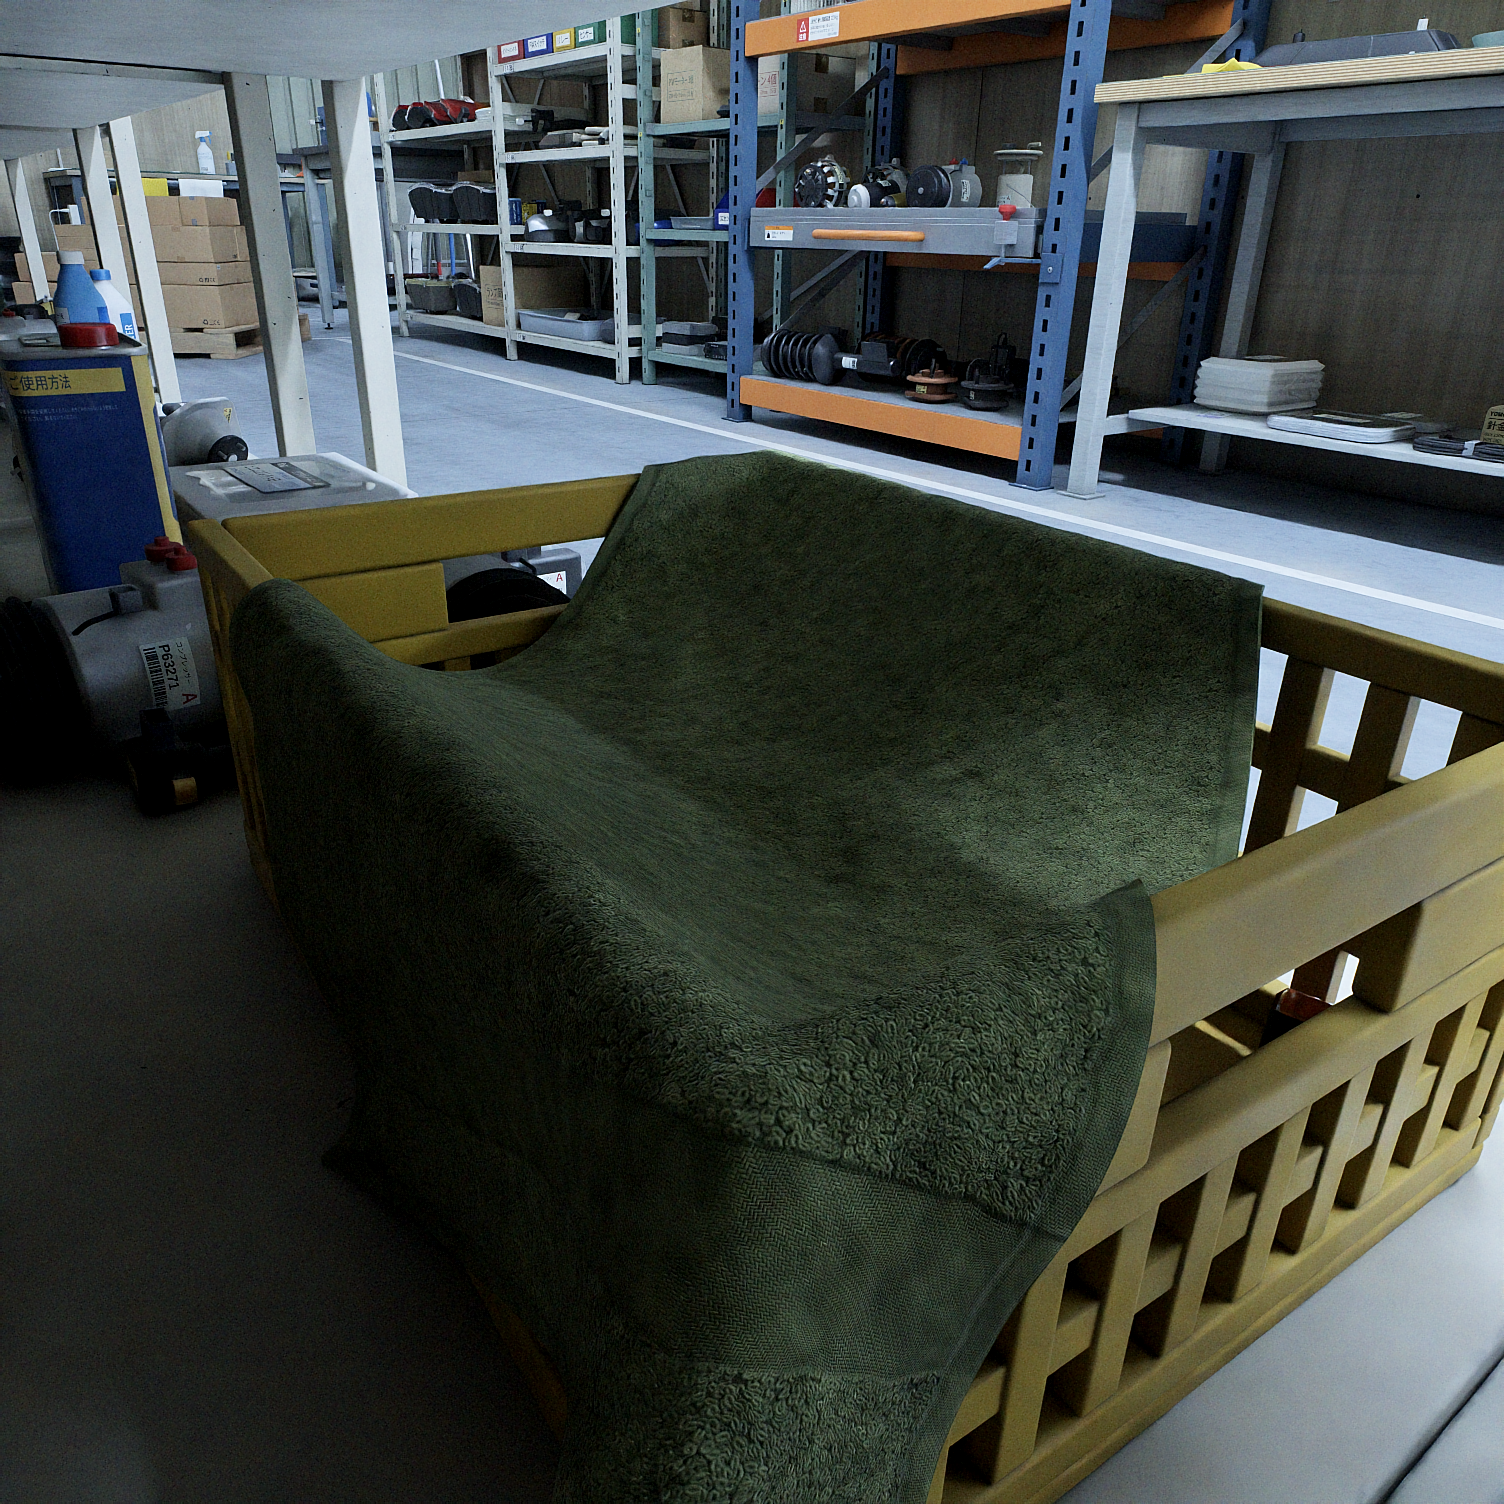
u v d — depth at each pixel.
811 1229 0.191
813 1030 0.208
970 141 3.249
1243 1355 0.379
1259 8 2.492
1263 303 2.691
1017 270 3.164
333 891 0.369
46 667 0.703
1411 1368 0.375
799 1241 0.190
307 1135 0.462
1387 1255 0.417
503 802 0.288
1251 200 2.574
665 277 4.583
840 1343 0.198
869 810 0.475
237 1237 0.416
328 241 7.229
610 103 3.822
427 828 0.291
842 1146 0.195
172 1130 0.464
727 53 3.629
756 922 0.351
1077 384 2.603
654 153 3.989
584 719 0.545
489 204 4.897
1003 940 0.238
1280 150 2.522
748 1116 0.191
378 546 0.612
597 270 4.921
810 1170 0.192
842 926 0.375
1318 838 0.288
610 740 0.521
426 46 1.036
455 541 0.635
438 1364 0.371
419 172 5.654
